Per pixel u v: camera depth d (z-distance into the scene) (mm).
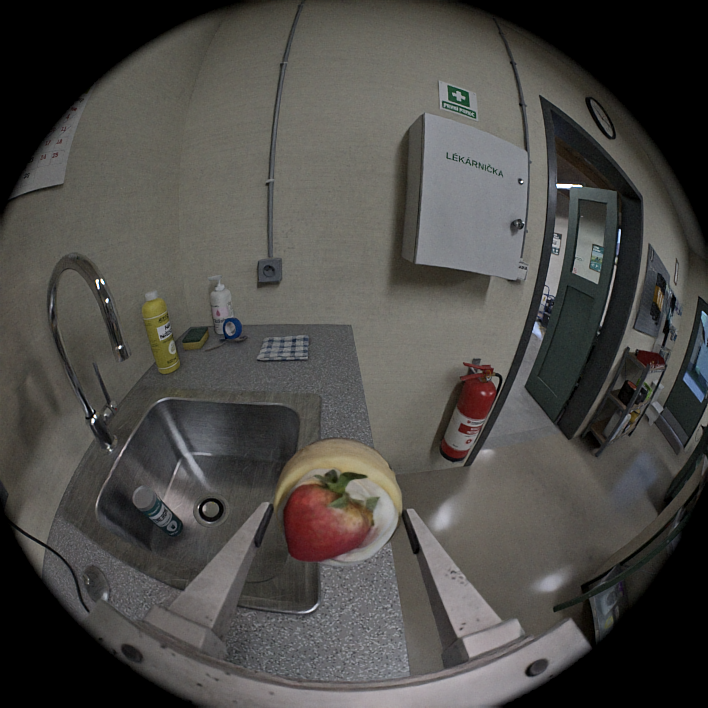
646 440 1171
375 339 903
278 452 551
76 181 149
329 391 536
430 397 1062
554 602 448
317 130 521
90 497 205
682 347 952
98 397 350
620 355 1069
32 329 149
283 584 201
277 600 180
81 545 122
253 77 362
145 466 375
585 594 291
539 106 362
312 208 660
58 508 141
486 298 839
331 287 796
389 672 97
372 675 95
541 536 852
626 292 864
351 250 738
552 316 1709
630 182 398
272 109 458
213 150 508
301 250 727
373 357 941
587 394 1316
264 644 123
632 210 564
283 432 521
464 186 509
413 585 771
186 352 647
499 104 414
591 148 419
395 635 146
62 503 156
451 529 1020
